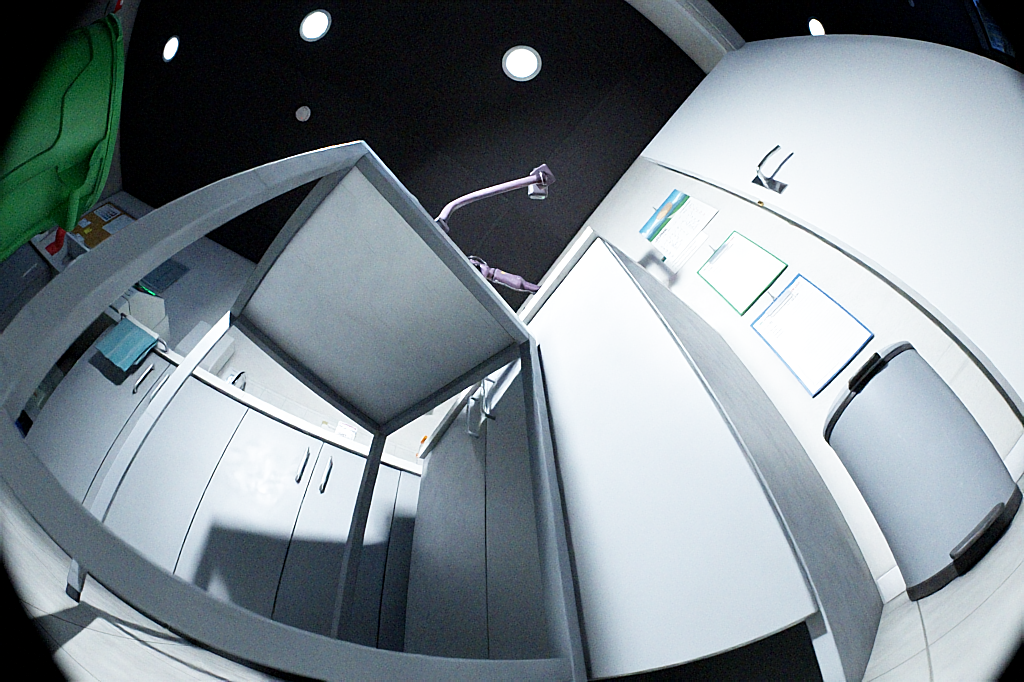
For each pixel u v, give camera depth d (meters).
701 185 1.340
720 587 0.227
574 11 1.405
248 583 0.603
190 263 1.701
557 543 0.379
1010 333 0.158
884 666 0.093
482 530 0.621
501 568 0.510
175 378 0.417
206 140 1.479
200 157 1.541
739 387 0.514
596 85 1.731
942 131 0.268
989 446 0.154
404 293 0.655
